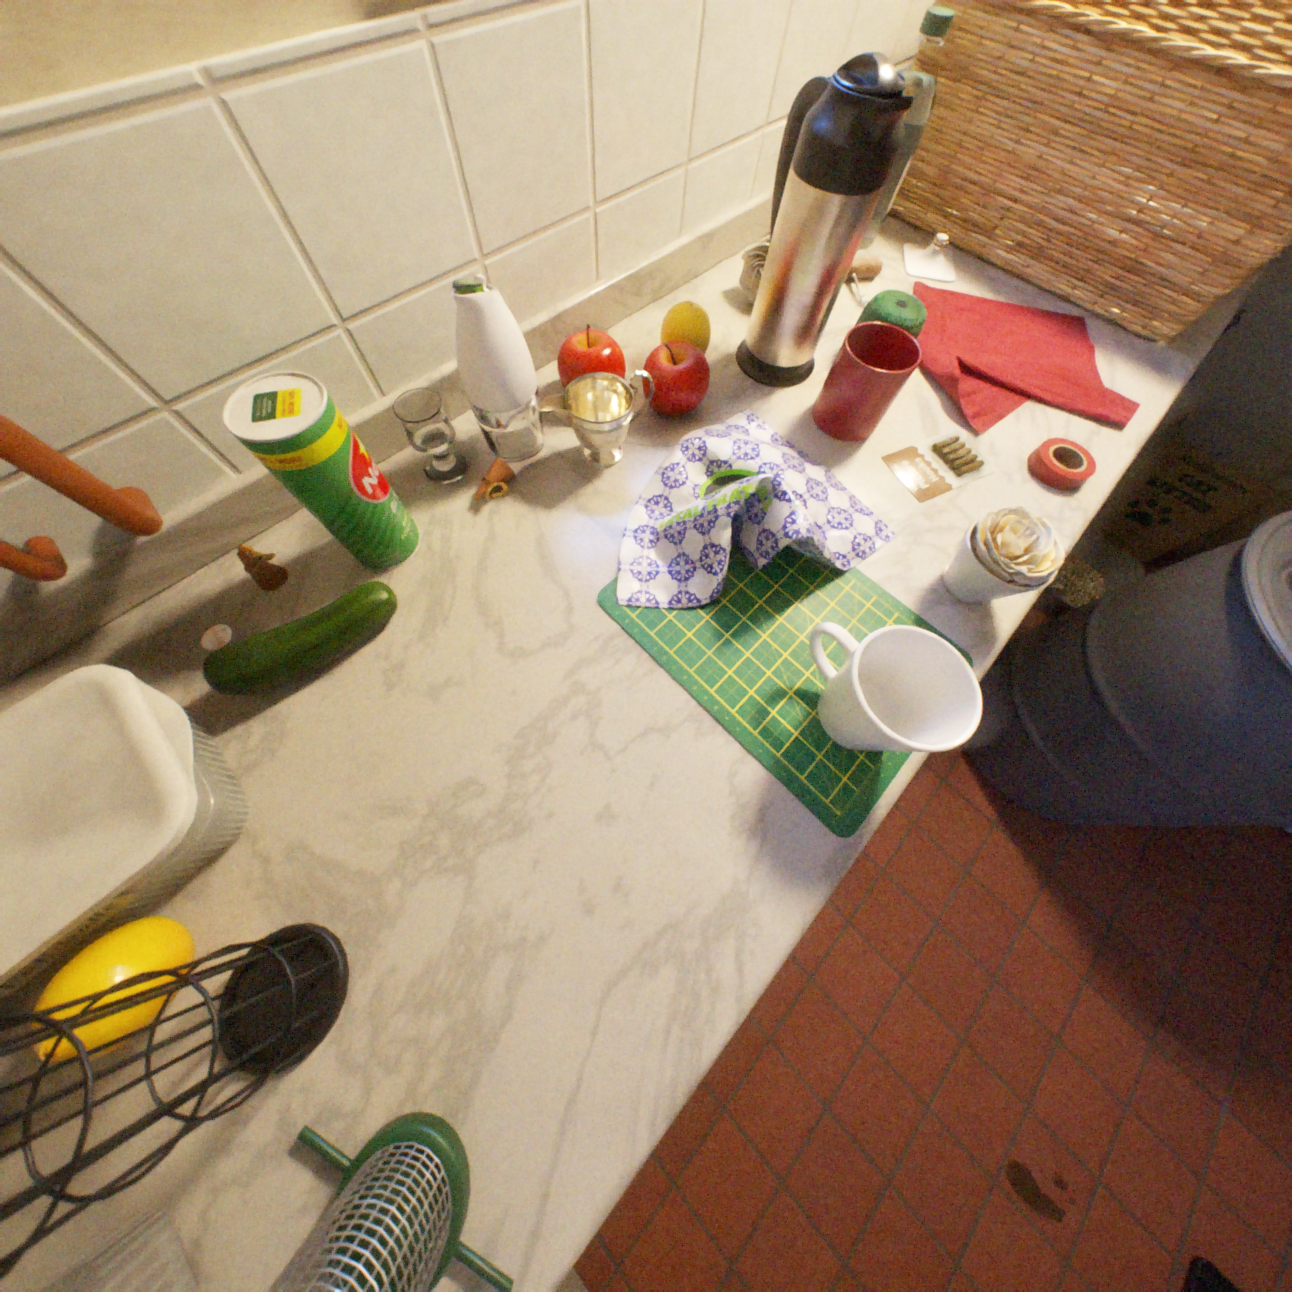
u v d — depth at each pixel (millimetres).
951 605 474
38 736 310
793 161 441
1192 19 686
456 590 463
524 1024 321
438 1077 308
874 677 410
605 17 406
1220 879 1183
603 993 330
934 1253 890
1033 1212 918
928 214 759
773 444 549
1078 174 618
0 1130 290
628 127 486
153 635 432
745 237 722
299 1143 292
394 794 381
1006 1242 899
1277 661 683
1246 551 745
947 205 734
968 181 698
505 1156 293
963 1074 1004
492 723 408
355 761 391
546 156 448
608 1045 318
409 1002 324
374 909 347
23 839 284
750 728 411
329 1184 285
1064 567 1564
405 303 445
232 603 449
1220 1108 994
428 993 326
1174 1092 1002
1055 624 1095
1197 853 1208
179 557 440
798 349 565
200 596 451
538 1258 275
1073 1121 977
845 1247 889
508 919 347
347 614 404
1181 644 789
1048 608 1485
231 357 378
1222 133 522
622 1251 877
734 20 491
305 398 330
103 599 418
